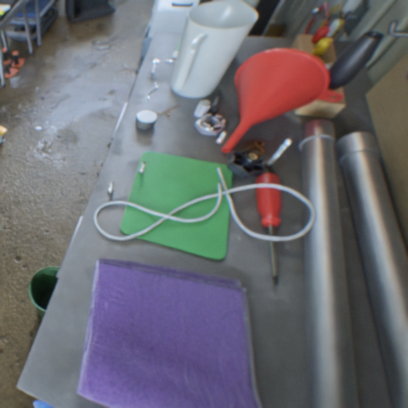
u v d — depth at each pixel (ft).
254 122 1.631
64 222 4.824
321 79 1.481
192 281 1.247
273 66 1.533
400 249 1.133
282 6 3.993
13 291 4.264
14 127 6.408
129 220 1.497
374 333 1.090
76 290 1.337
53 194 5.191
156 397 0.990
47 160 5.691
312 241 1.229
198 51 2.218
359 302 1.154
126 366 1.061
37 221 4.908
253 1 1.852
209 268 1.311
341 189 1.444
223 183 1.532
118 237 1.444
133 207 1.539
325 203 1.285
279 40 2.226
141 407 0.991
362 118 1.682
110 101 6.465
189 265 1.332
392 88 1.582
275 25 3.661
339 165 1.524
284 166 1.568
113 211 1.553
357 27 2.166
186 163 1.658
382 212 1.226
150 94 2.068
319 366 0.985
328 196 1.300
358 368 1.037
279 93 1.539
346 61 1.511
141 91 2.102
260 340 1.127
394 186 1.387
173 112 1.929
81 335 1.225
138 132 1.867
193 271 1.282
